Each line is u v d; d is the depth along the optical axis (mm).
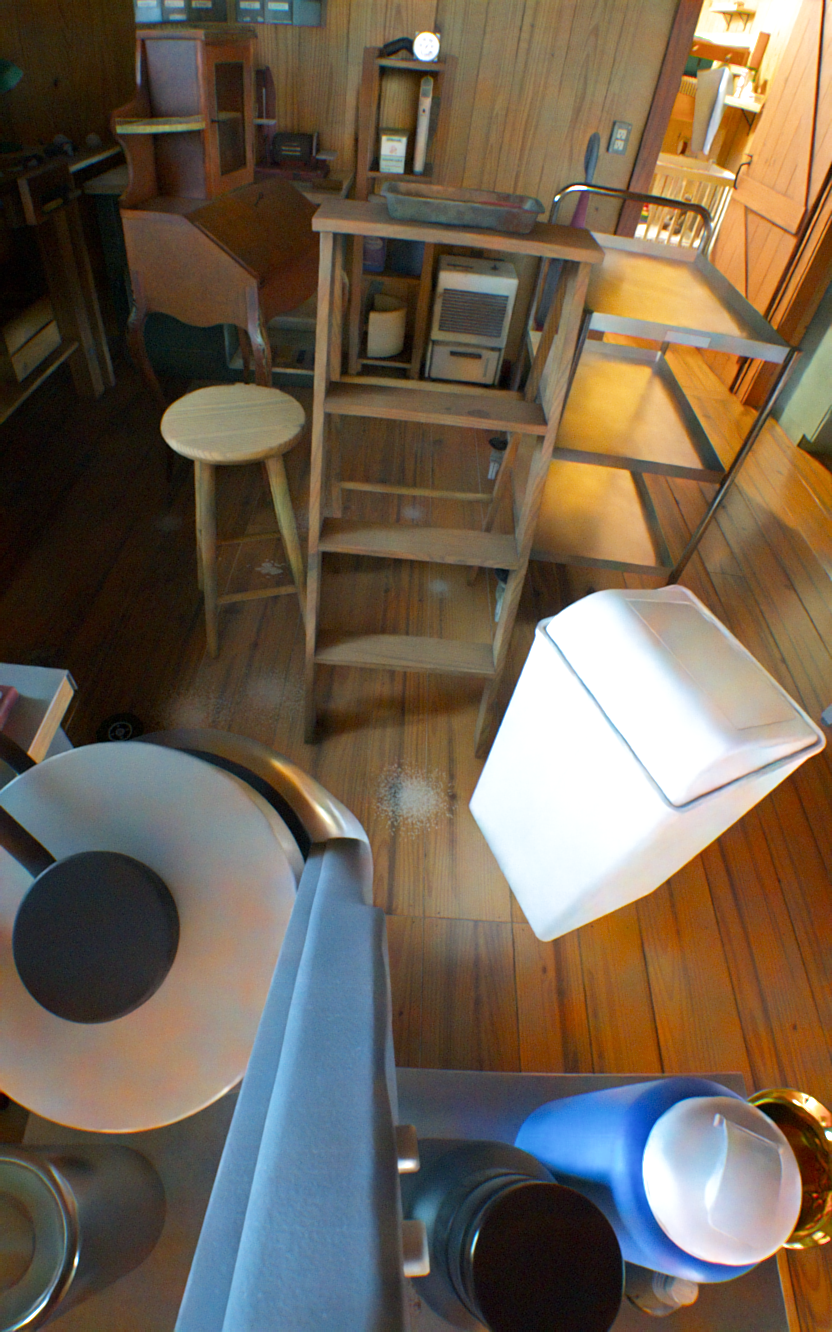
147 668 1604
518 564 1212
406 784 1439
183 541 1938
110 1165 268
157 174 1550
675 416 1697
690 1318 322
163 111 1429
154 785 114
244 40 1445
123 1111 96
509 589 1282
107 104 2182
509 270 2457
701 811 813
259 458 1219
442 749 1512
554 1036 1104
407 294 2758
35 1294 183
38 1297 183
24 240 2582
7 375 2026
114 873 101
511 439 1392
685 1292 267
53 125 2233
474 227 921
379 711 1570
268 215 1702
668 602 968
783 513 2382
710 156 3681
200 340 2497
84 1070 98
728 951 1231
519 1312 152
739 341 1206
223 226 1541
